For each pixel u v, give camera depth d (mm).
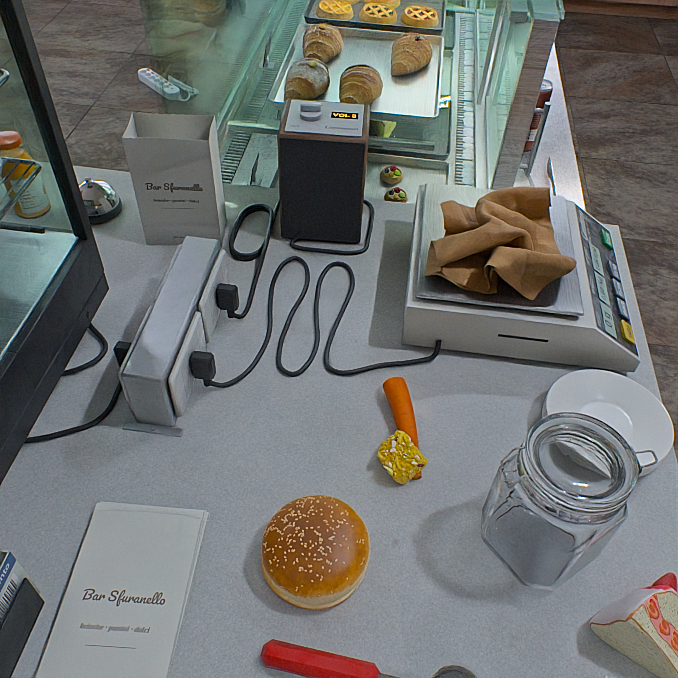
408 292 879
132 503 751
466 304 867
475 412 854
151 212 1012
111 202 1083
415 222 982
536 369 907
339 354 914
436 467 796
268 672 636
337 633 662
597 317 864
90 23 3946
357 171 970
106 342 904
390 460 772
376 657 649
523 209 922
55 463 783
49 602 674
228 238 1076
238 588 689
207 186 977
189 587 680
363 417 842
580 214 1020
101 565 691
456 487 779
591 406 838
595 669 649
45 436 800
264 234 1086
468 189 1022
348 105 995
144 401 787
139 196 990
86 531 727
